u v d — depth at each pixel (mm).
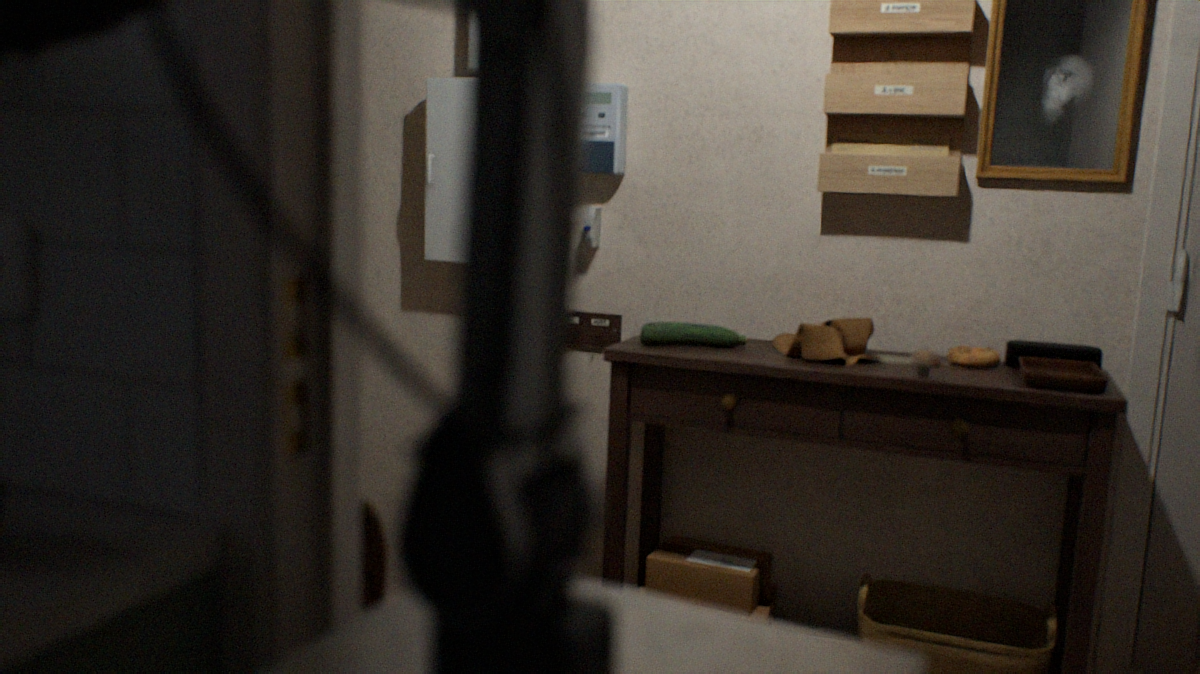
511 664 465
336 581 806
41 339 806
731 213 2153
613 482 1997
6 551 697
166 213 750
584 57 456
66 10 538
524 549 444
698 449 2244
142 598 695
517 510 446
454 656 470
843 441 1842
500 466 445
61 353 801
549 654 458
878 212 2054
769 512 2208
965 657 1834
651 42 2164
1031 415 1731
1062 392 1701
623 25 2180
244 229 730
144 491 790
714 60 2125
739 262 2161
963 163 1989
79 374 799
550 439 369
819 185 2017
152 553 704
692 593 2045
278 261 732
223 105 723
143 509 795
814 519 2177
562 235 357
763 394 1881
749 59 2100
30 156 786
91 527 749
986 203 1984
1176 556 1952
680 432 2253
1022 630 2008
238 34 711
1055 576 2029
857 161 1987
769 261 2139
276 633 772
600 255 2263
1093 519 1713
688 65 2144
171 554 717
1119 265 1920
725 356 1918
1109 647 2008
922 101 1934
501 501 438
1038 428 1729
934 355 1781
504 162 438
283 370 749
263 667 779
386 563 953
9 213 797
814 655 642
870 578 2019
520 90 411
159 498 786
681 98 2158
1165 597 1967
